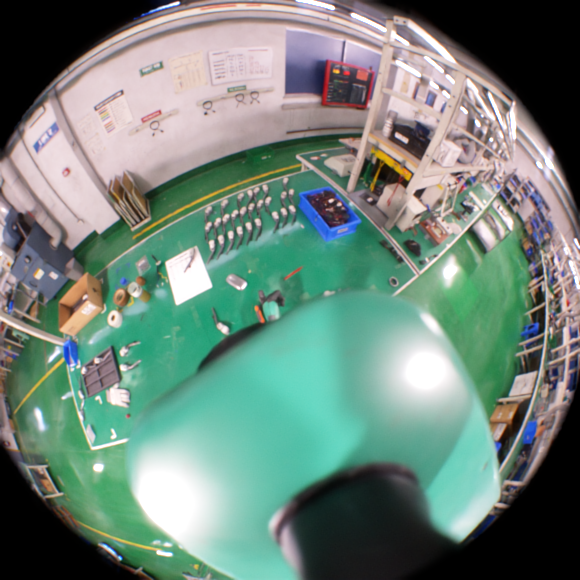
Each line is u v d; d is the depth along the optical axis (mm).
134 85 774
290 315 80
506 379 1268
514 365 1315
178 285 960
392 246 1058
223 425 58
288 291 946
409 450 51
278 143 2771
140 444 52
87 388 702
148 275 989
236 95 1617
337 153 1483
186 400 63
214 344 850
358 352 68
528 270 2063
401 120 2956
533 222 2184
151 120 1383
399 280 970
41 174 675
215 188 2415
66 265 1702
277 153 2788
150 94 1039
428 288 1828
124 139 1373
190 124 1776
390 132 732
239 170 2580
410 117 2870
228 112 1876
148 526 682
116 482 926
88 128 837
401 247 1058
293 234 1076
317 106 2239
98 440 588
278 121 2353
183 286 957
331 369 66
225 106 1763
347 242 1059
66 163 867
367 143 838
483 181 1865
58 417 1089
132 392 741
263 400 62
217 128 2046
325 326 72
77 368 750
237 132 2262
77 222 1751
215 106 1697
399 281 968
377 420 58
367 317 73
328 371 66
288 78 1654
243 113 1990
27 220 864
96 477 862
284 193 1169
